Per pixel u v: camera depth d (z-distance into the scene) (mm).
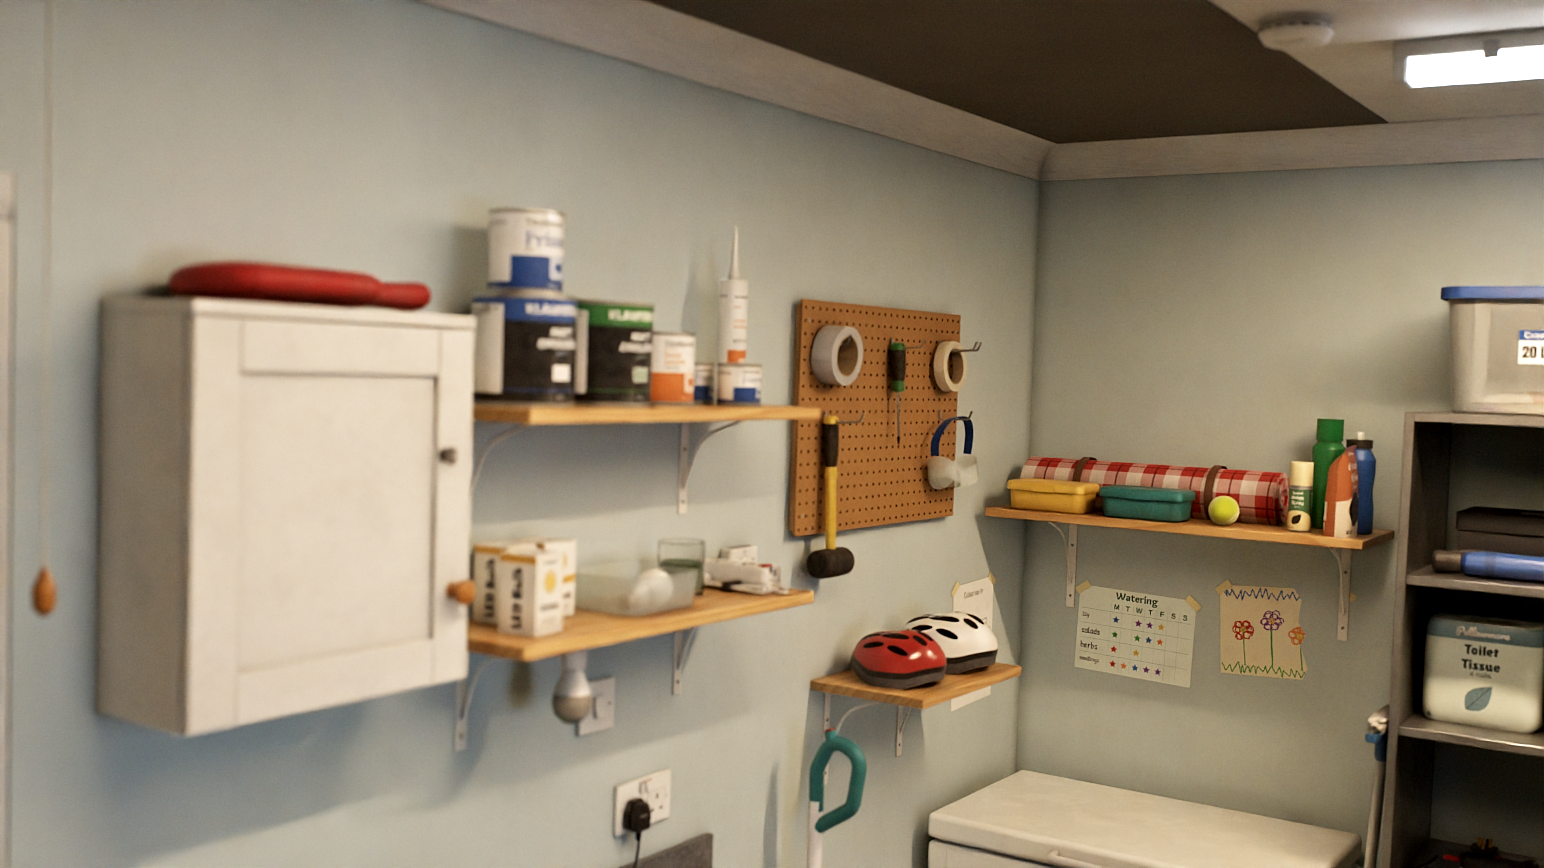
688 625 2317
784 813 2976
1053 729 3813
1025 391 3799
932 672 2969
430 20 2109
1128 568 3692
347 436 1816
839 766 3142
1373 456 3220
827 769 3097
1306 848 3216
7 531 1648
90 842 1749
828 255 3000
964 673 3145
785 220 2868
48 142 1559
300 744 1991
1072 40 2555
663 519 2606
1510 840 3224
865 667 3005
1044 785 3644
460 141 2168
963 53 2687
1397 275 3328
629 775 2567
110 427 1715
